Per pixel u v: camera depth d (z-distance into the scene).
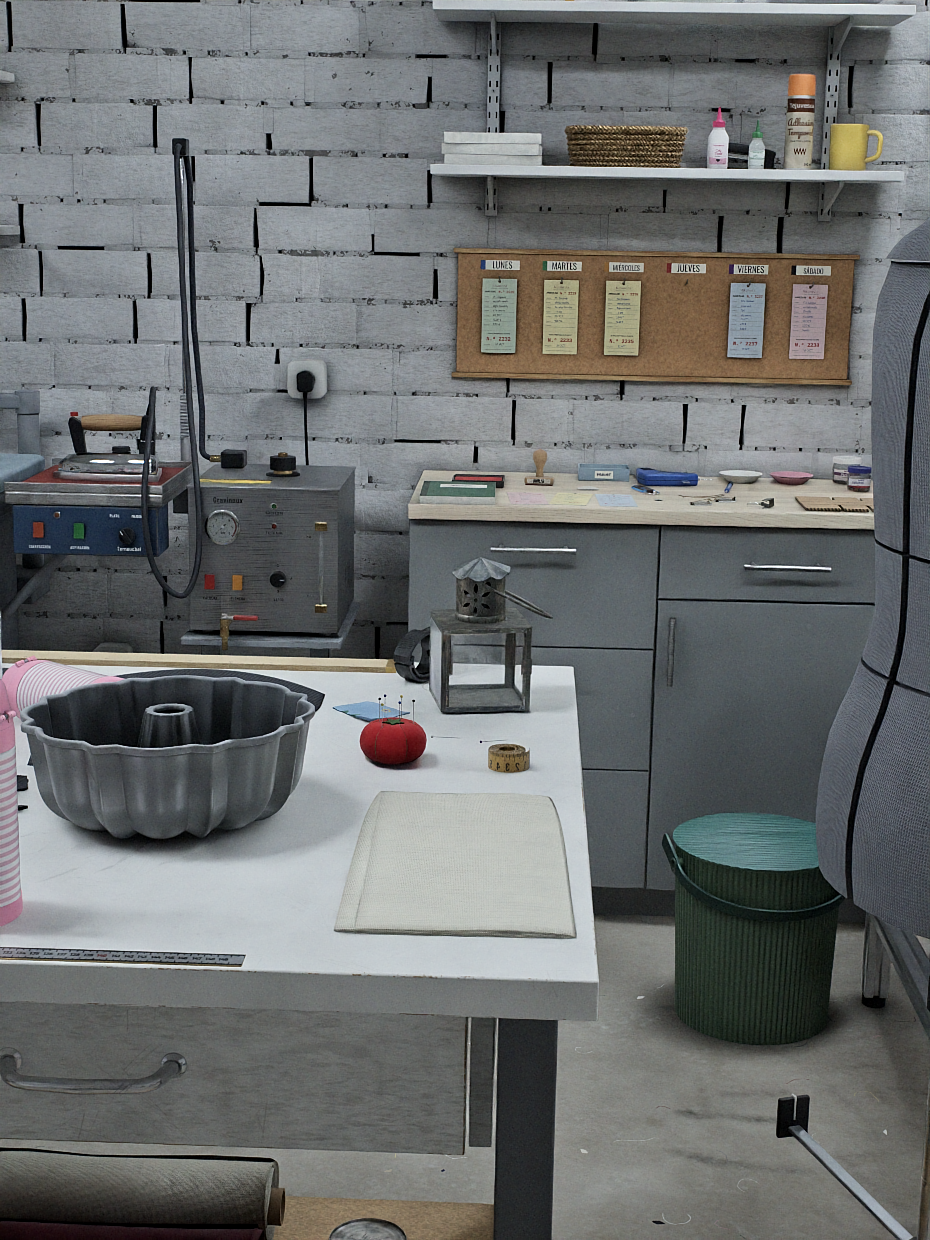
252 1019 1.396
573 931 1.404
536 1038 1.371
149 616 4.218
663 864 3.777
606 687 3.701
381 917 1.417
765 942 3.219
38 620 4.230
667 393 4.057
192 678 1.774
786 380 4.020
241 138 3.977
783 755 3.716
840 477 3.974
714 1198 2.755
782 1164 2.858
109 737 1.749
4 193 4.027
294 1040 1.398
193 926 1.407
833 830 1.776
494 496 3.627
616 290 3.988
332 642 3.663
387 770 1.811
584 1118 2.992
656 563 3.642
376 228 4.005
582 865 1.554
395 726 1.818
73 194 4.021
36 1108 1.420
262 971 1.329
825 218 3.946
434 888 1.482
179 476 3.731
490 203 3.936
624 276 3.990
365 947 1.372
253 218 4.015
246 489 3.630
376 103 3.949
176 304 4.059
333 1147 1.416
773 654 3.672
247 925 1.411
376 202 3.993
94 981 1.335
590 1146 2.902
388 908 1.436
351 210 3.999
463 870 1.524
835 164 3.777
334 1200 2.352
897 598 1.718
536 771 1.816
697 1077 3.142
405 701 2.069
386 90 3.942
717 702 3.698
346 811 1.684
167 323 4.069
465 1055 1.395
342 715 2.007
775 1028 3.261
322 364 4.028
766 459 4.079
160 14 3.929
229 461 3.890
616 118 3.935
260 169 3.988
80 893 1.471
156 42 3.942
